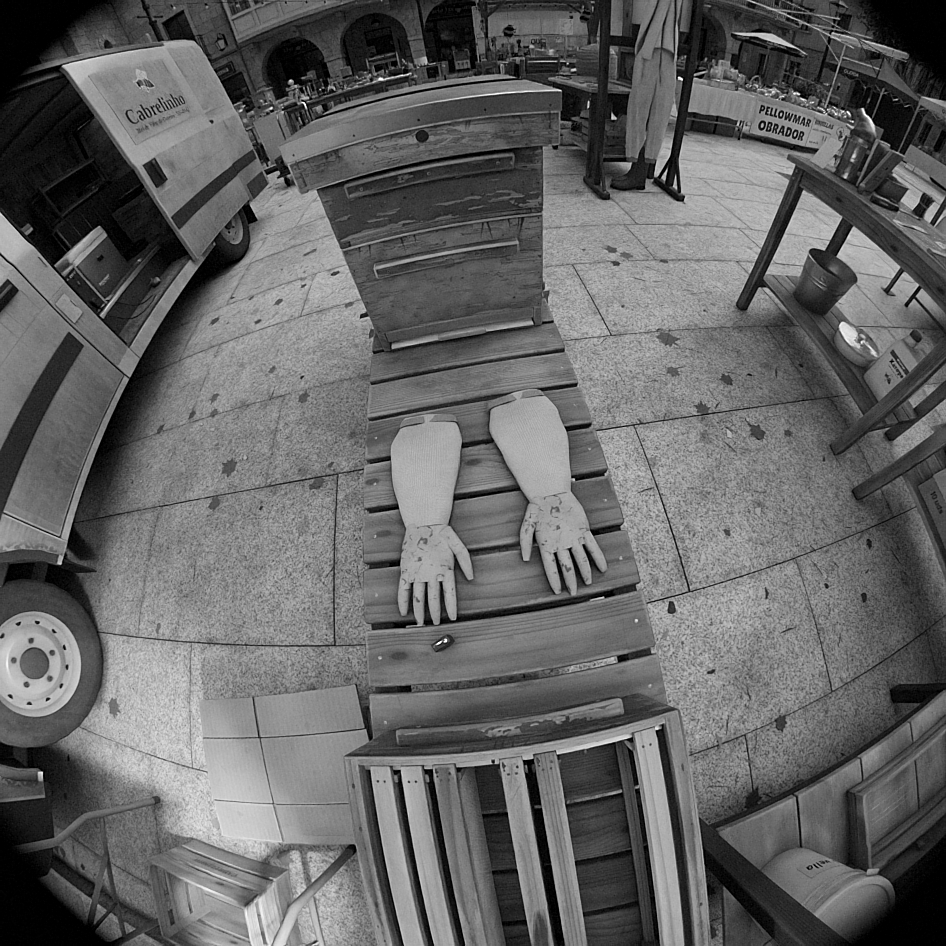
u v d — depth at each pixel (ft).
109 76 2.210
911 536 2.710
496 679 2.844
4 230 1.655
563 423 2.367
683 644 2.769
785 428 3.646
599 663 2.807
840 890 0.617
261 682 2.936
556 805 0.978
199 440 4.582
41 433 2.602
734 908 1.067
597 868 1.122
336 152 1.396
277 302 6.037
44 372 2.616
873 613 2.463
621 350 4.443
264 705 2.195
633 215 6.359
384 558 2.058
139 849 1.815
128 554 3.777
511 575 1.940
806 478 3.312
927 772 1.074
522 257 2.252
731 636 2.720
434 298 2.481
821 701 2.220
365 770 1.125
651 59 3.953
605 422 3.945
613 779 1.360
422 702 1.656
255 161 7.472
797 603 2.726
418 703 1.654
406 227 1.957
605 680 1.617
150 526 3.957
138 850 1.805
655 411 3.948
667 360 4.299
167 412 5.040
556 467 2.130
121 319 4.464
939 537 2.036
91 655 2.812
